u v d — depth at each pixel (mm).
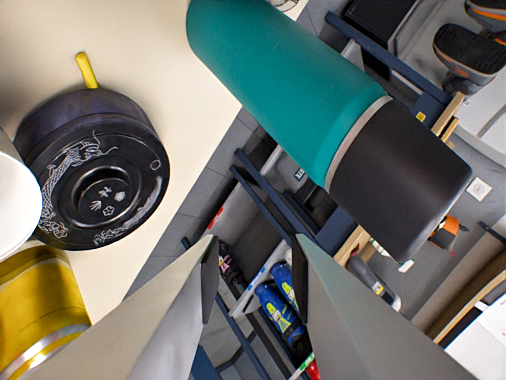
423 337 51
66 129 202
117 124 221
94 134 213
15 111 212
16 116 214
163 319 61
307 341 1867
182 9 256
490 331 1448
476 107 1491
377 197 162
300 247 114
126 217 285
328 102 178
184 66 292
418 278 1626
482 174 1552
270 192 1593
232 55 224
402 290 1656
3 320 230
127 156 243
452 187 144
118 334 54
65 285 259
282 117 199
